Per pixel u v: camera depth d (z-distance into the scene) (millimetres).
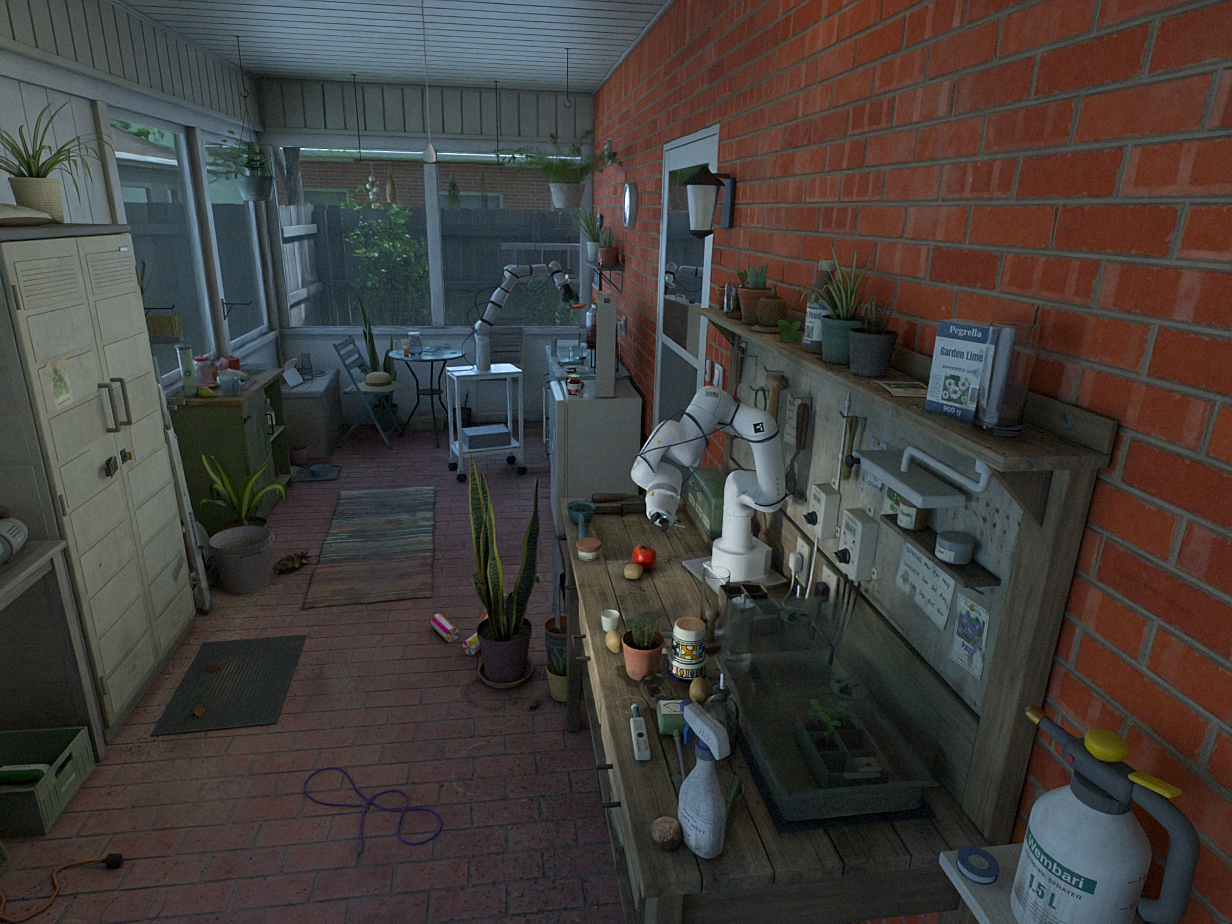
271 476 4567
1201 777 875
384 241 7311
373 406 6209
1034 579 1069
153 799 2403
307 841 2258
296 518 4572
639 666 1552
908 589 1420
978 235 1252
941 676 1331
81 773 2444
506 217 8469
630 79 4395
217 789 2449
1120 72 961
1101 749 858
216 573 3814
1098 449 990
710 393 1775
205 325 4874
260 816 2346
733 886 1119
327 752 2625
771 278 2207
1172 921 815
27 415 2258
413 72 5246
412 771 2547
